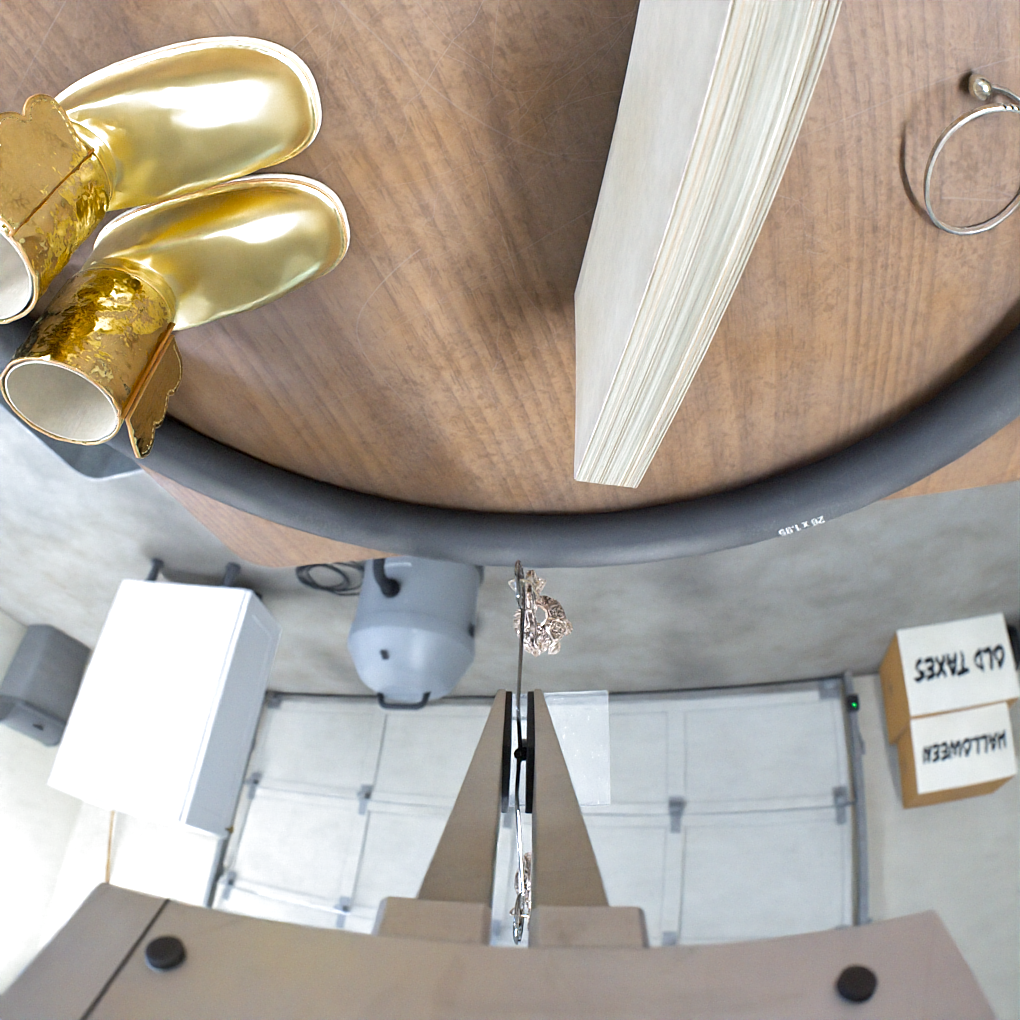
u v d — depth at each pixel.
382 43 0.196
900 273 0.212
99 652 2.112
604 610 2.017
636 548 0.366
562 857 0.111
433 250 0.267
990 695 1.468
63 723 3.271
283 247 0.249
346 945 0.081
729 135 0.109
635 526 0.367
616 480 0.207
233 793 1.965
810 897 1.735
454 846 0.119
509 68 0.195
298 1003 0.071
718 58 0.097
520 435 0.353
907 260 0.206
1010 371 0.202
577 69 0.190
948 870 1.513
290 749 3.188
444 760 2.783
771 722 2.187
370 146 0.232
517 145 0.219
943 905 1.451
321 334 0.320
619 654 2.275
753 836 1.978
